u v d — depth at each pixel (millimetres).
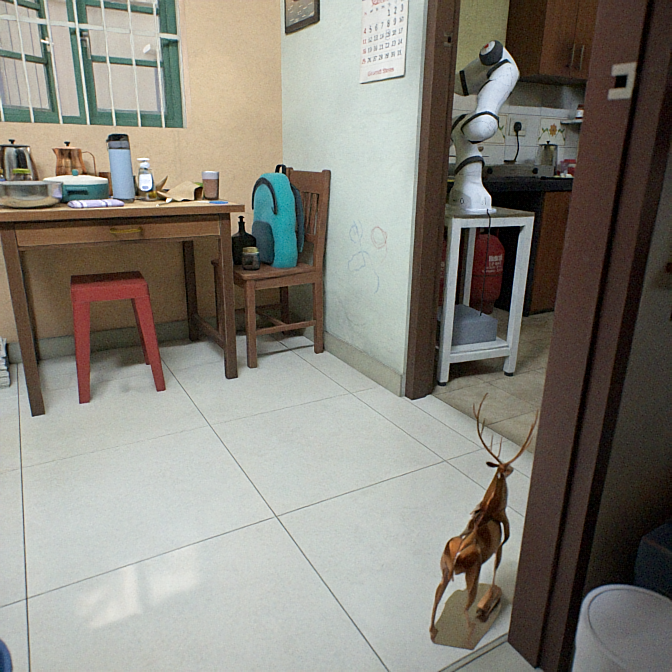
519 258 2315
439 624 1157
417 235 2032
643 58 733
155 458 1766
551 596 1013
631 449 935
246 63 2679
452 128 2312
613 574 1033
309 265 2599
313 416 2067
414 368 2171
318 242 2540
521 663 1074
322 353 2720
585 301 849
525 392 2311
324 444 1869
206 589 1242
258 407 2132
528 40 3272
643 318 841
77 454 1782
